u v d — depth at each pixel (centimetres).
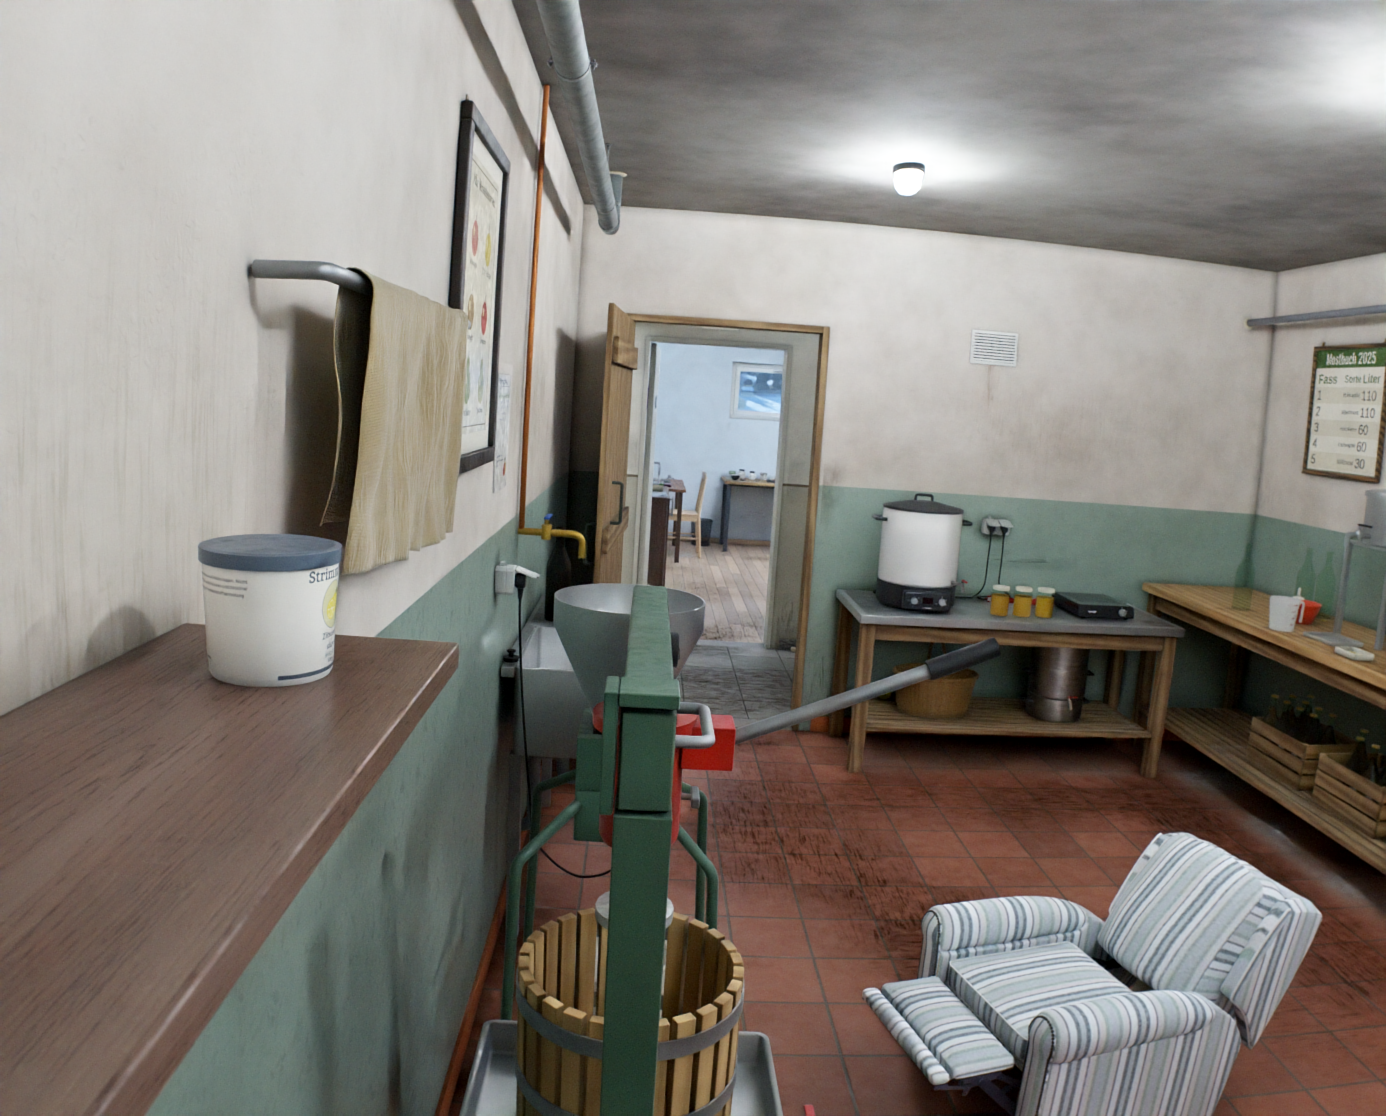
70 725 54.2
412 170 146.4
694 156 362.3
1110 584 498.6
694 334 645.1
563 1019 123.6
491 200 210.3
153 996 30.4
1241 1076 228.3
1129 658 503.9
